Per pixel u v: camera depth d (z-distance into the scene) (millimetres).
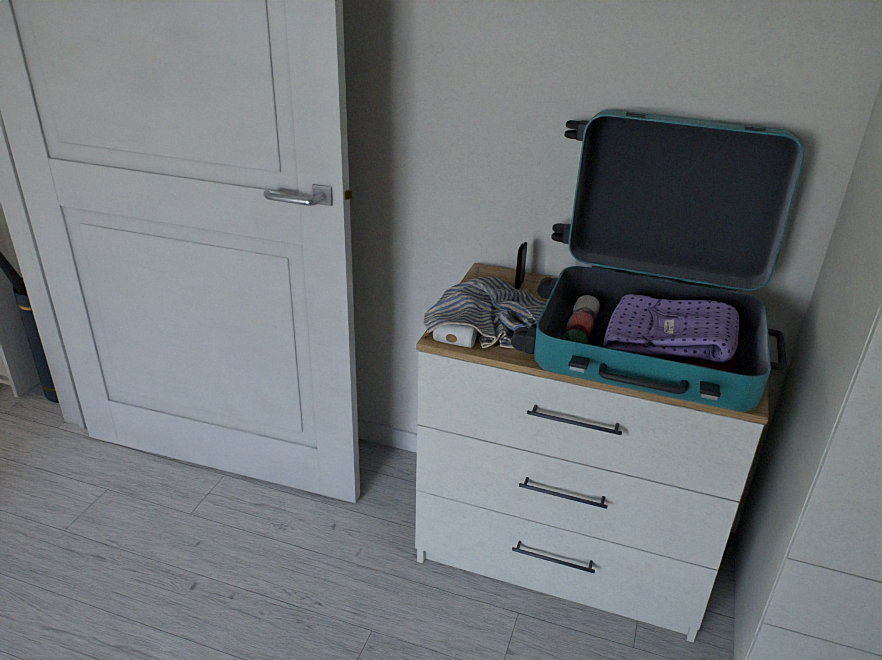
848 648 1683
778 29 1667
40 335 2536
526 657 1955
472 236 2166
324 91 1745
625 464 1770
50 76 1954
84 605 2053
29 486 2440
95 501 2391
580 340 1699
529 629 2029
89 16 1835
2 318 2705
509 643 1990
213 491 2445
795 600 1667
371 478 2520
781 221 1794
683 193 1890
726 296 1848
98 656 1922
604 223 1986
